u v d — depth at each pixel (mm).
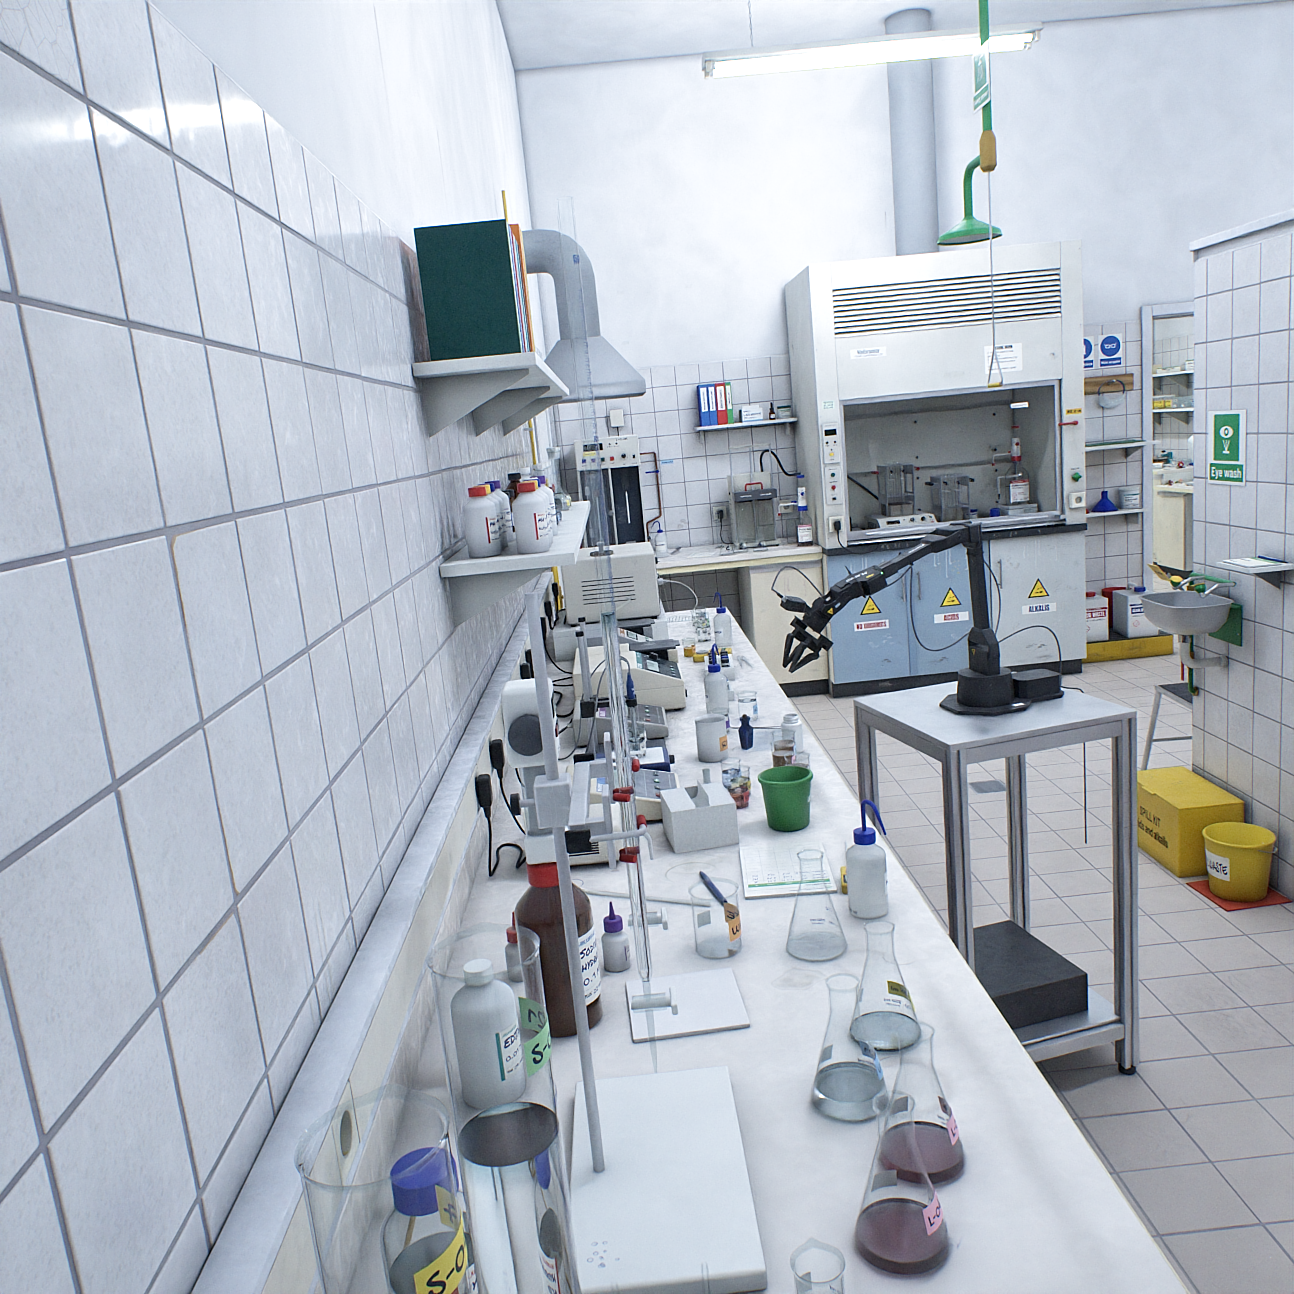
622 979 1534
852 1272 972
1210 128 6602
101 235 750
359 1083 1001
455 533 2229
